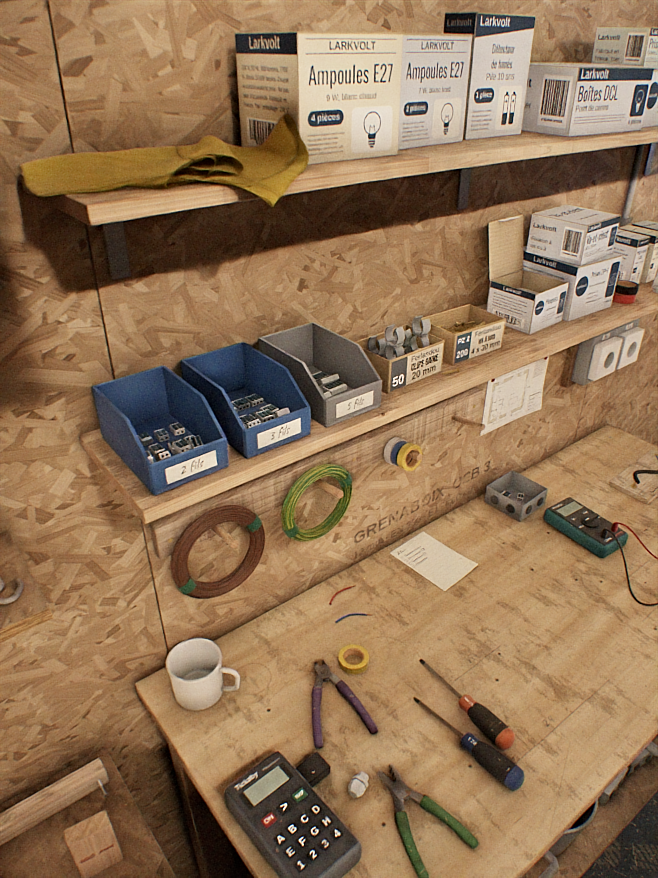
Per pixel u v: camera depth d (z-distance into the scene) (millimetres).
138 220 764
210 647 1060
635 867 1603
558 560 1333
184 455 724
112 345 812
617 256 1169
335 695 1061
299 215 900
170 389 836
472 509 1478
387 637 1165
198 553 1057
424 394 928
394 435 1208
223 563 1103
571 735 995
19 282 711
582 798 909
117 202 545
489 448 1479
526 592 1257
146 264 794
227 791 878
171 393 838
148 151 697
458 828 864
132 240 770
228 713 1032
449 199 1065
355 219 963
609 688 1068
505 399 1429
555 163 1194
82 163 646
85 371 804
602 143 926
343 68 660
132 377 814
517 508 1428
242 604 1179
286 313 959
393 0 843
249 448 780
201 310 869
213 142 645
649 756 1620
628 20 1149
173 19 690
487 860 840
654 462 1617
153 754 1207
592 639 1157
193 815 1241
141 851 951
